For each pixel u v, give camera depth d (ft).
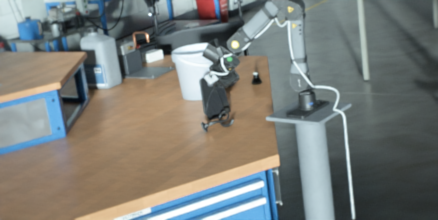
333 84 21.549
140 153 9.185
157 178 8.331
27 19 23.001
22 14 24.981
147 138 9.693
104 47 12.216
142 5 30.038
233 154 8.726
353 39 26.509
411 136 16.846
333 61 23.996
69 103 11.840
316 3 34.194
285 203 14.386
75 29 23.924
